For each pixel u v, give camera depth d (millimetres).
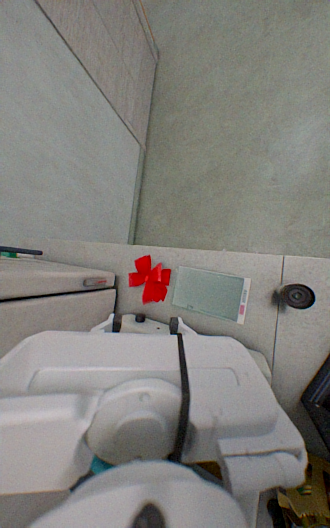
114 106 1121
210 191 1236
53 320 249
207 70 1324
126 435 85
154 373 110
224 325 297
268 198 1067
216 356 131
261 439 90
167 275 341
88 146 984
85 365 106
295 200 1004
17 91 662
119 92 1183
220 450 83
